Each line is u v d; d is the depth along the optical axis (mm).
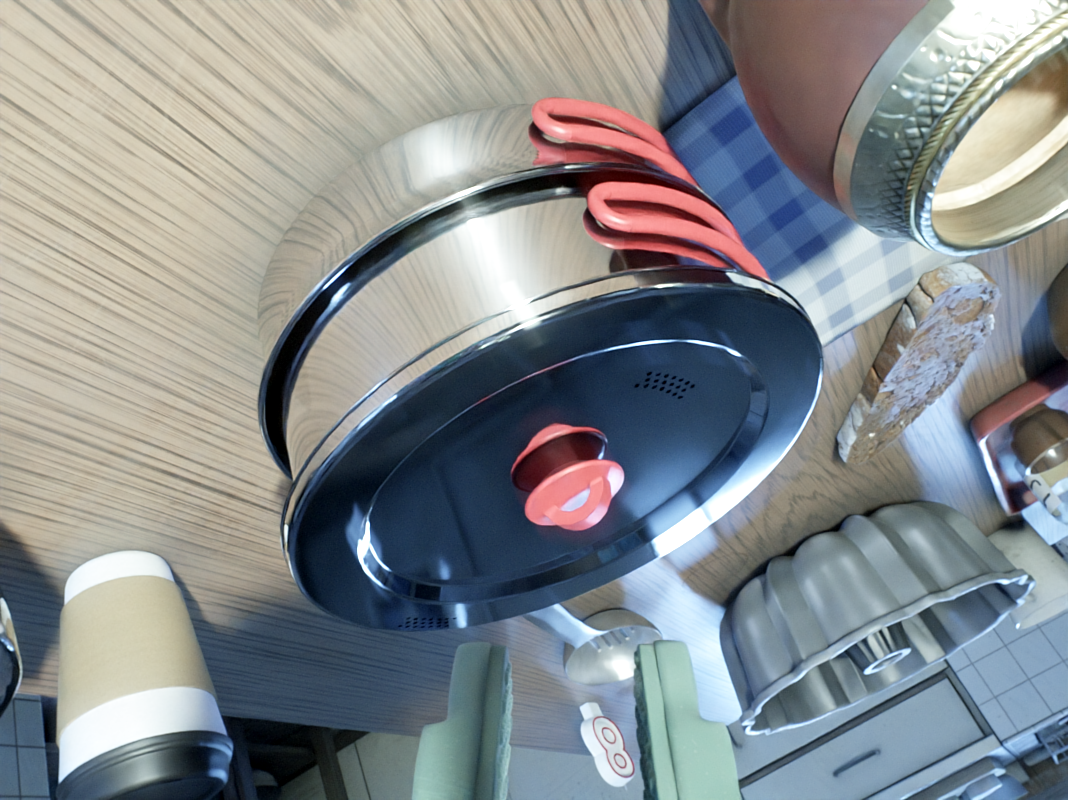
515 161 288
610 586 684
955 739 1937
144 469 387
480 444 286
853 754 2013
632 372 286
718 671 985
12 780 1353
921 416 659
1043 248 535
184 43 256
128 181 282
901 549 700
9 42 239
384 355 263
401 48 283
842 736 2035
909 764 1958
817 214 426
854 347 541
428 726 173
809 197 414
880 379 564
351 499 272
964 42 201
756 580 764
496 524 330
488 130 297
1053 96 264
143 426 367
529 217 273
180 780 366
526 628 685
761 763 2090
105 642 388
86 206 284
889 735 1995
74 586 413
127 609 400
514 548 350
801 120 234
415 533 313
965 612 848
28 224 281
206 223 305
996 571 712
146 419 365
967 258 508
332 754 2536
